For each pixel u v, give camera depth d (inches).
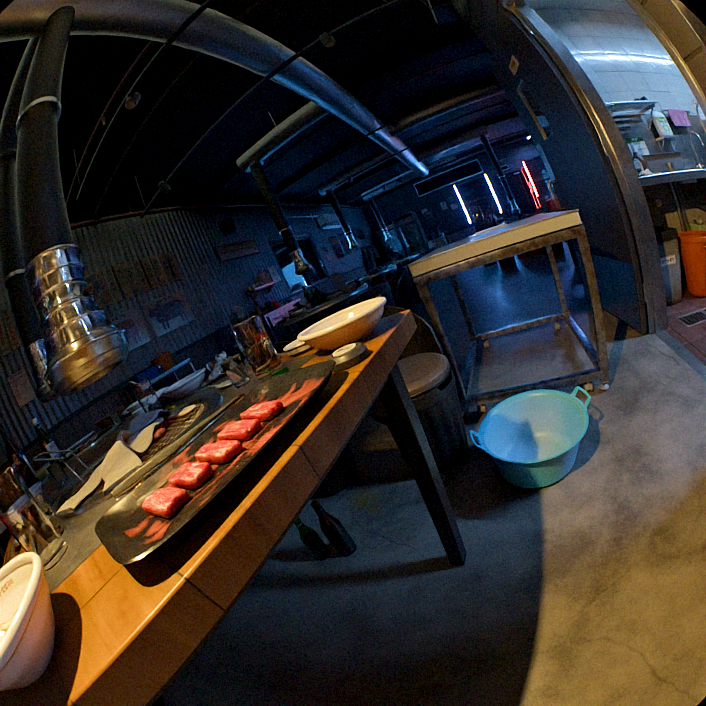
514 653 14.81
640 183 31.77
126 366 100.23
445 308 143.56
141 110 54.56
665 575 10.65
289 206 224.40
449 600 23.99
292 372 15.29
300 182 193.35
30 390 63.34
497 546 27.57
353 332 17.83
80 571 5.56
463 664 16.18
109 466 13.07
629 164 31.27
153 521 7.19
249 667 21.50
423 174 228.75
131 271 107.32
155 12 15.86
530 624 16.83
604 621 12.00
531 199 273.68
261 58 44.51
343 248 287.50
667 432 24.04
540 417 39.55
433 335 47.86
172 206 130.45
